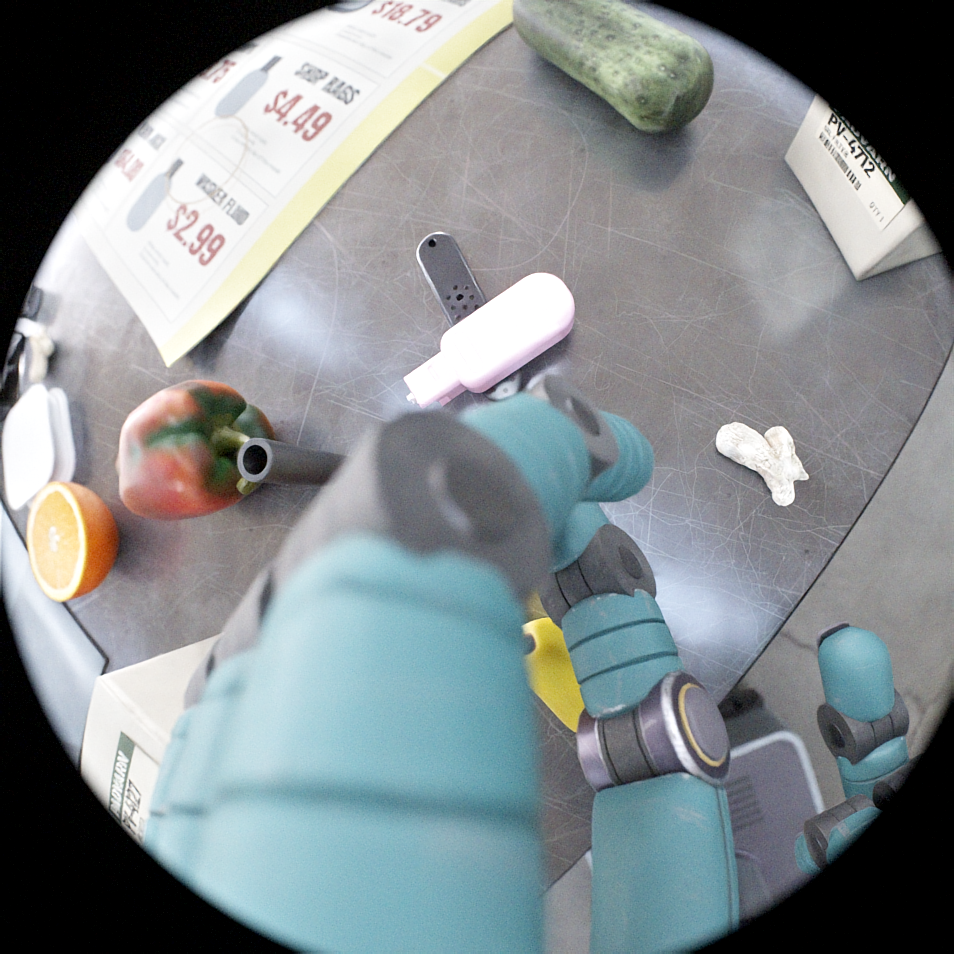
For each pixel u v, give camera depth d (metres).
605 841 0.102
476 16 0.255
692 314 0.227
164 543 0.284
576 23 0.196
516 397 0.087
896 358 0.205
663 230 0.231
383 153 0.265
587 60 0.205
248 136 0.280
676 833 0.094
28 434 0.295
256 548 0.269
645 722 0.117
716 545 0.220
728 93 0.226
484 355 0.215
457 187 0.254
